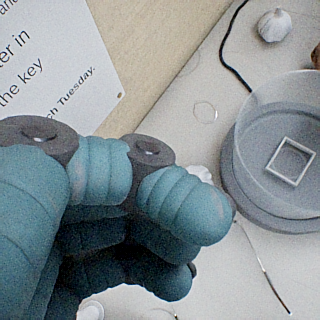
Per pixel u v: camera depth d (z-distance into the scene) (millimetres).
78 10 262
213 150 460
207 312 386
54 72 277
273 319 373
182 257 76
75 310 82
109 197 52
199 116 483
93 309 391
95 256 88
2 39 218
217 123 475
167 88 511
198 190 51
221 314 383
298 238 401
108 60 336
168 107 497
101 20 295
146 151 55
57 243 75
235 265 400
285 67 493
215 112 480
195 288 397
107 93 369
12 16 215
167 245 76
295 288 382
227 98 488
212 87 499
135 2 324
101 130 406
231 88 493
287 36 513
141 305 399
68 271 84
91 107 356
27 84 258
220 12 536
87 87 330
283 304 362
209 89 498
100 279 87
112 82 365
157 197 51
